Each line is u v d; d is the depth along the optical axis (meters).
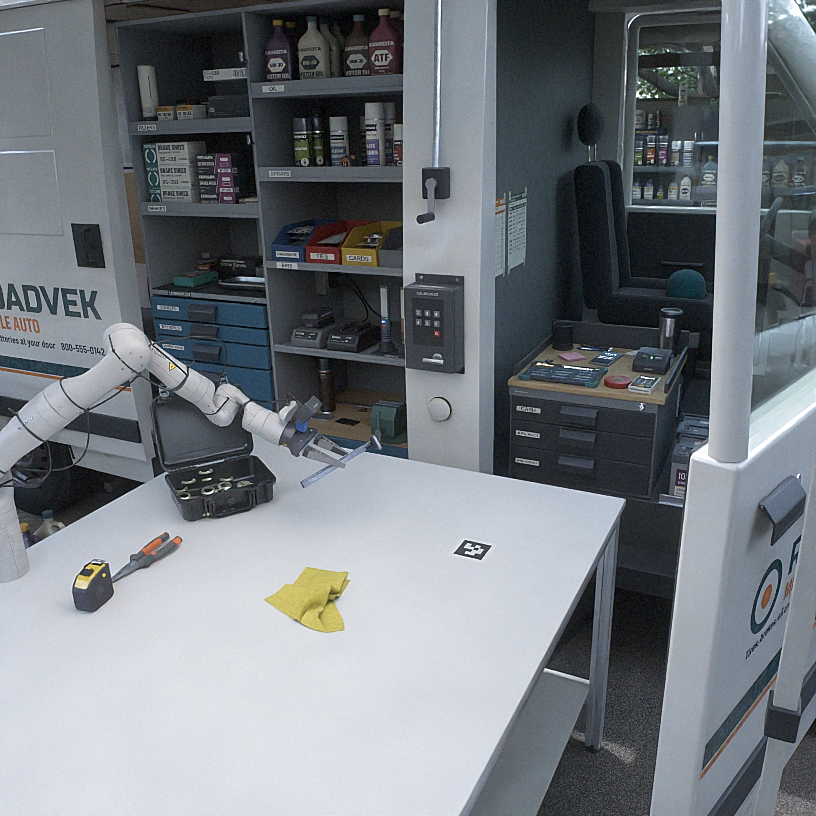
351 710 1.382
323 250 2.778
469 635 1.575
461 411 2.520
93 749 1.305
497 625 1.603
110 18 4.347
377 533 1.975
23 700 1.421
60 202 3.029
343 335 2.880
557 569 1.795
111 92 2.912
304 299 3.132
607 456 2.612
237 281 3.165
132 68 2.919
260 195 2.791
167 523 2.053
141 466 3.408
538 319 3.454
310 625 1.612
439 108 2.221
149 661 1.522
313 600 1.658
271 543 1.942
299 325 3.124
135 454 3.301
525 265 3.189
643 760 2.339
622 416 2.544
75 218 3.015
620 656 2.799
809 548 1.010
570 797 2.219
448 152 2.289
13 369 3.460
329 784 1.226
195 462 2.221
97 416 3.300
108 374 1.691
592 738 2.366
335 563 1.846
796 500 1.181
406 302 2.376
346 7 2.568
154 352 1.801
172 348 3.188
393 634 1.585
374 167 2.559
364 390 3.477
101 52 2.802
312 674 1.476
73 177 2.964
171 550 1.921
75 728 1.352
